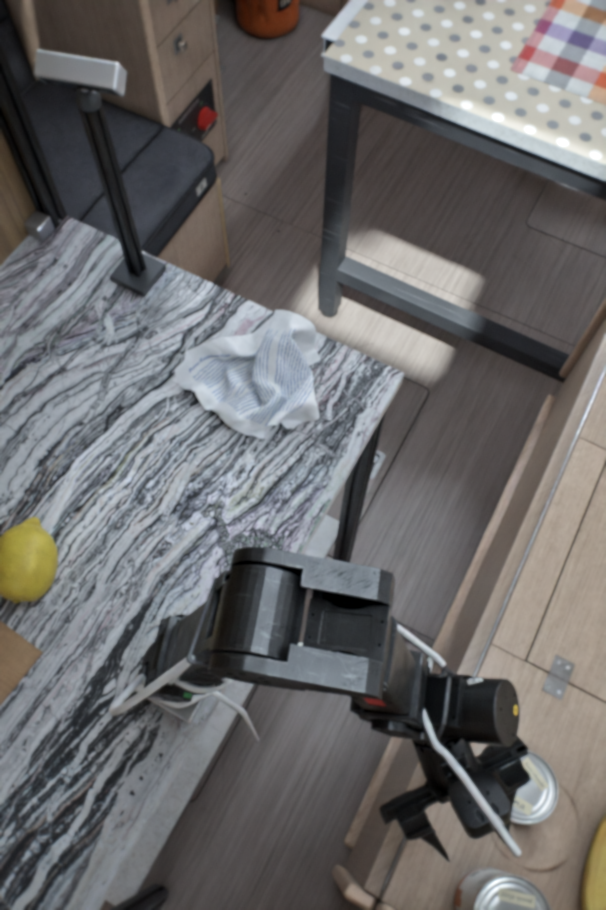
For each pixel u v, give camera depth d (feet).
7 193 3.453
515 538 3.714
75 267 3.637
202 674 2.140
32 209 3.657
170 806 4.565
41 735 2.745
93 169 5.697
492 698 2.314
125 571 3.007
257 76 8.330
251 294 7.089
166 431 3.272
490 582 3.855
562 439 3.931
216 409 3.241
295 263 7.250
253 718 5.498
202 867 5.092
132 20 5.276
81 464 3.201
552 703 3.298
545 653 3.388
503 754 2.644
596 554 3.587
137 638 2.897
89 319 3.512
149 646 2.664
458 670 3.431
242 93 8.215
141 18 5.207
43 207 3.614
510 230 7.456
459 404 6.621
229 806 5.252
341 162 5.290
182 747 2.734
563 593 3.505
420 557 6.029
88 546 3.049
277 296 7.084
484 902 2.660
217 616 1.708
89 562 3.021
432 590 5.917
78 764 2.706
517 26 4.719
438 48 4.624
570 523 3.651
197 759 4.679
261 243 7.347
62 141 5.816
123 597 2.963
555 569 3.553
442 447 6.442
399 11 4.764
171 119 6.515
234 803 5.260
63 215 3.735
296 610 1.697
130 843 2.602
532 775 3.066
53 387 3.357
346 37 4.655
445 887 2.997
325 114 8.097
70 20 5.572
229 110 8.104
